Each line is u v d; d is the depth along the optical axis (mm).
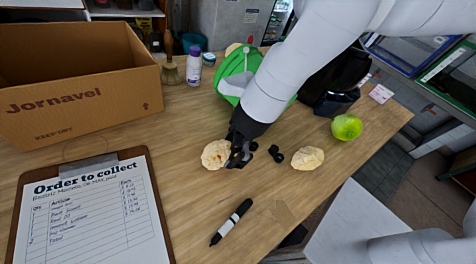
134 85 402
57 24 409
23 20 1420
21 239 282
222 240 350
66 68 479
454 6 169
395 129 752
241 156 317
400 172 1864
